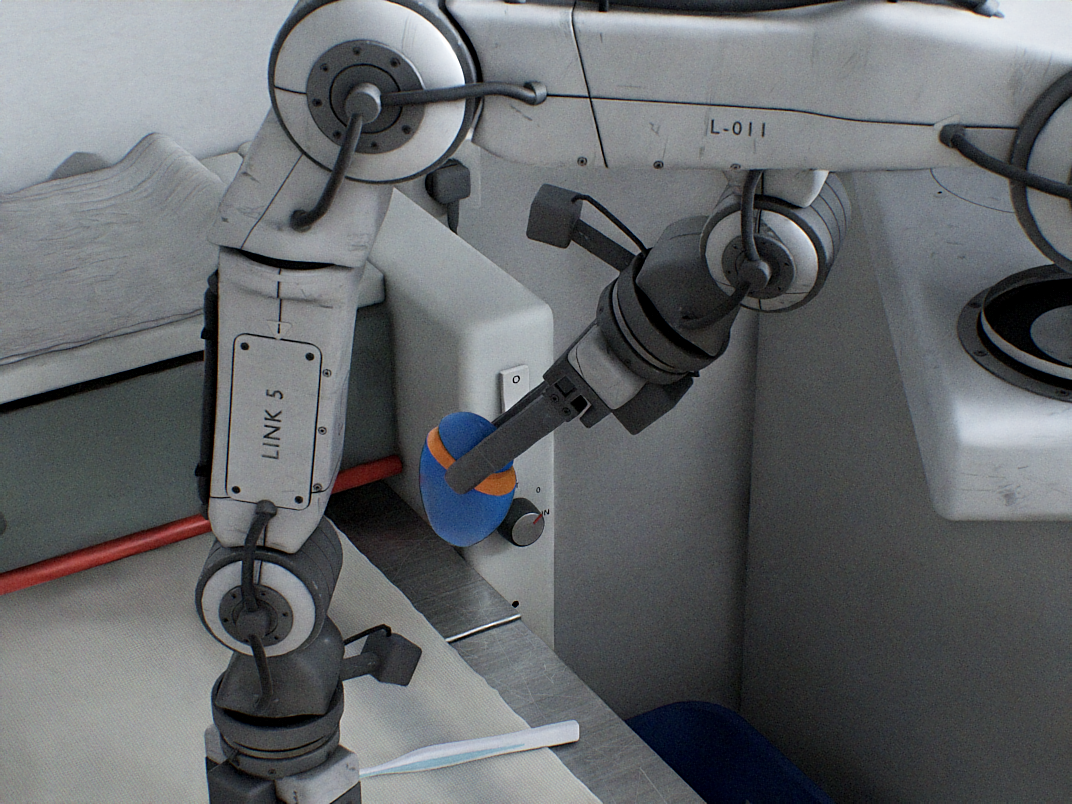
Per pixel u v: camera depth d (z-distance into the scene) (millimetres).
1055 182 962
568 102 1008
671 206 2287
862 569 2337
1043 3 1008
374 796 1512
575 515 2400
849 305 2236
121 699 1604
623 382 1221
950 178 1219
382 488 1843
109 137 1938
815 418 2339
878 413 2241
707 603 2561
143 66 1926
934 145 988
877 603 2329
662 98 1002
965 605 2199
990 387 1025
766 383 2402
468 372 1676
